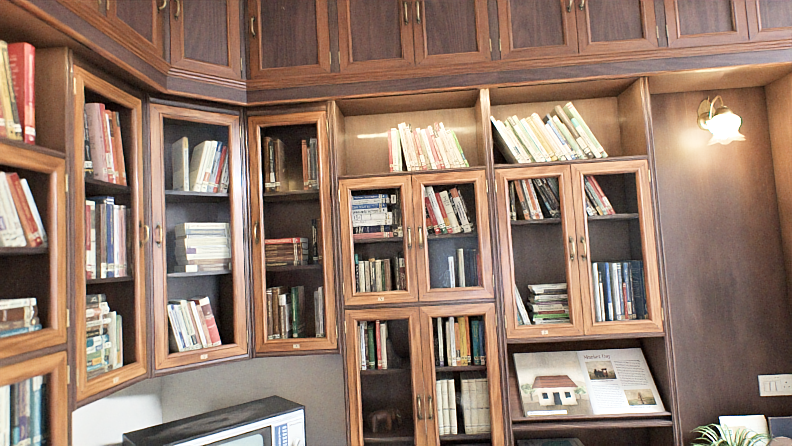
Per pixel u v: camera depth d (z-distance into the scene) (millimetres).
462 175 2110
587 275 2048
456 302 2073
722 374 2229
